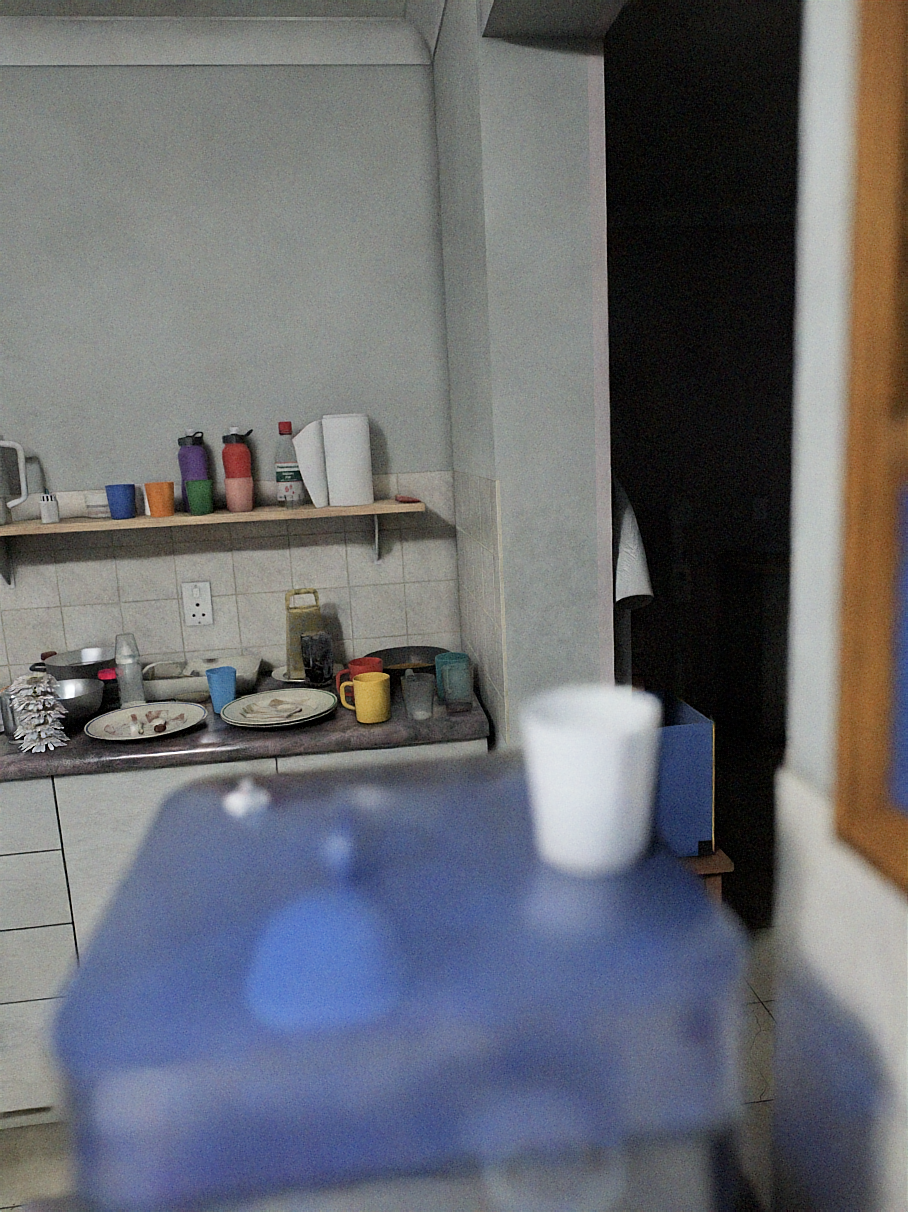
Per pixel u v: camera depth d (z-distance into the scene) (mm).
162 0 1969
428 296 2298
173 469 2297
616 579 1789
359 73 2182
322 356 2292
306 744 1854
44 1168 1894
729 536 4408
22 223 2150
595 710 515
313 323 2275
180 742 1857
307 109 2182
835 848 542
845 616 441
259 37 2118
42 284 2180
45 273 2176
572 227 1636
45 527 2073
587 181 1624
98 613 2340
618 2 1457
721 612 4476
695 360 4227
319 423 2233
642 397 4228
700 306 4183
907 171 390
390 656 2391
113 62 2107
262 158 2190
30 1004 1911
